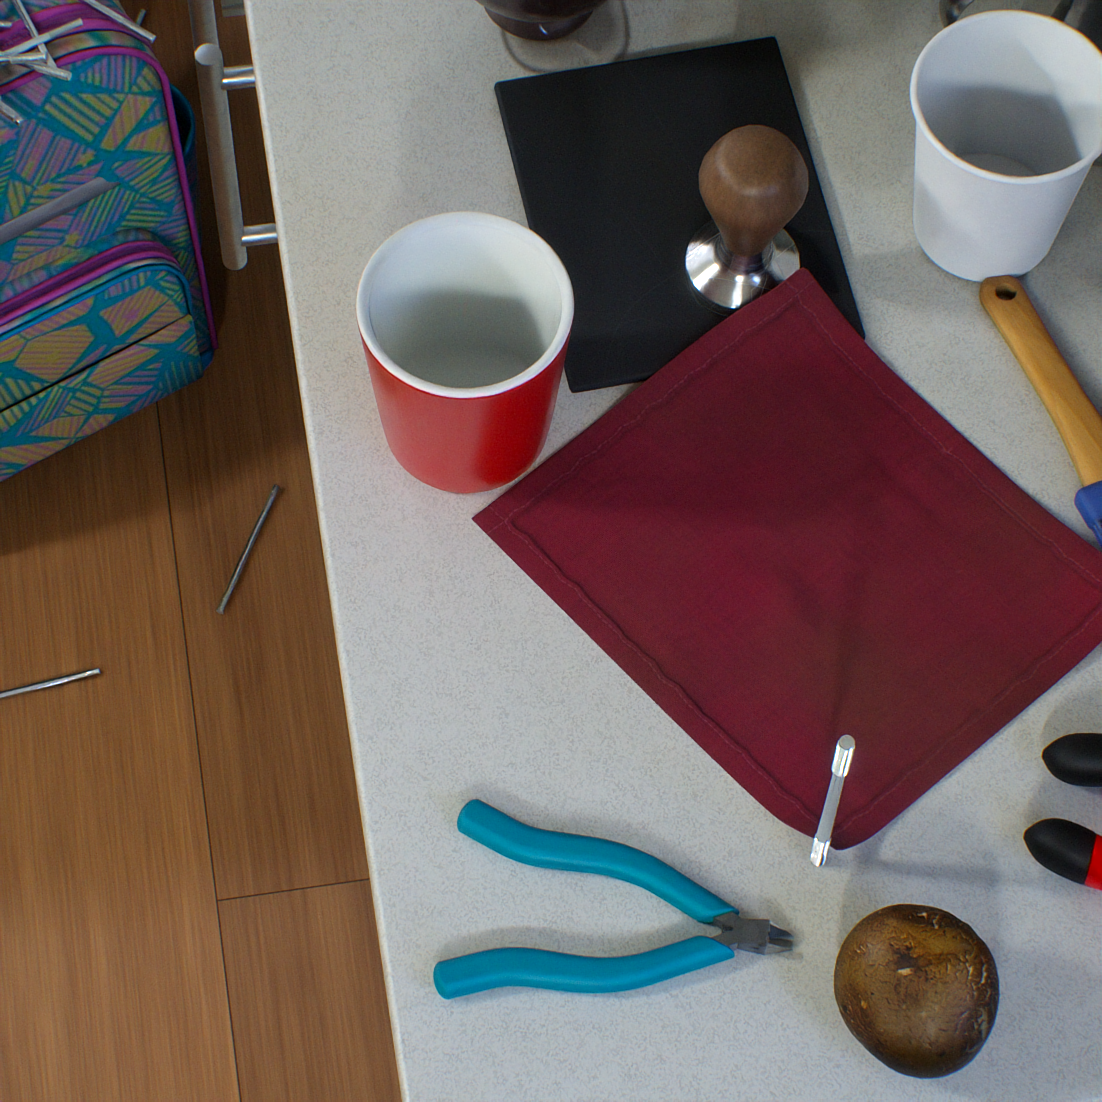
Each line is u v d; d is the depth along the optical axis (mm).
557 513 1223
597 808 1169
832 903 1154
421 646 1198
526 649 1198
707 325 1258
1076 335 1265
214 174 1472
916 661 1197
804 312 1251
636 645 1198
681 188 1287
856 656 1198
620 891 1155
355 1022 2082
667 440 1238
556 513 1223
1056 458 1239
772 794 1171
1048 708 1191
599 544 1217
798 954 1145
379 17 1329
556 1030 1130
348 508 1224
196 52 1398
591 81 1310
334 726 2177
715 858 1161
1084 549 1214
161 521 2247
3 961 2097
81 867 2128
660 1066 1125
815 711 1187
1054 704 1191
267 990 2091
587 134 1298
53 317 2065
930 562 1216
